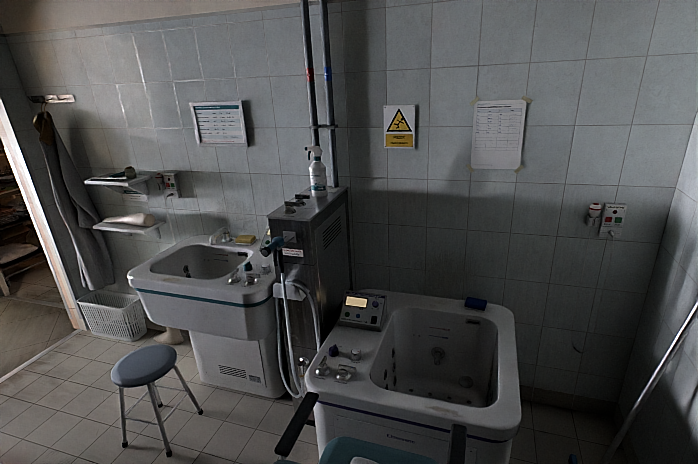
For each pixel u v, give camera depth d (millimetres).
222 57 2047
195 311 1968
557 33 1567
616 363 2001
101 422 2258
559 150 1719
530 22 1581
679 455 1450
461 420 1392
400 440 1537
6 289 3647
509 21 1601
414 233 2079
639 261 1787
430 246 2079
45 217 2738
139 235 2731
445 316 2013
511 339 1779
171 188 2443
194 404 2230
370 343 1801
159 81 2219
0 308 3478
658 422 1624
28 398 2463
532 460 1912
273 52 1953
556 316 2006
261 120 2112
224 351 2263
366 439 1595
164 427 2201
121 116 2395
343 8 1777
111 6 2138
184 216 2538
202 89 2153
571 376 2106
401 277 2204
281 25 1891
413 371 2190
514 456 1935
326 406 1601
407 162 1948
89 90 2396
